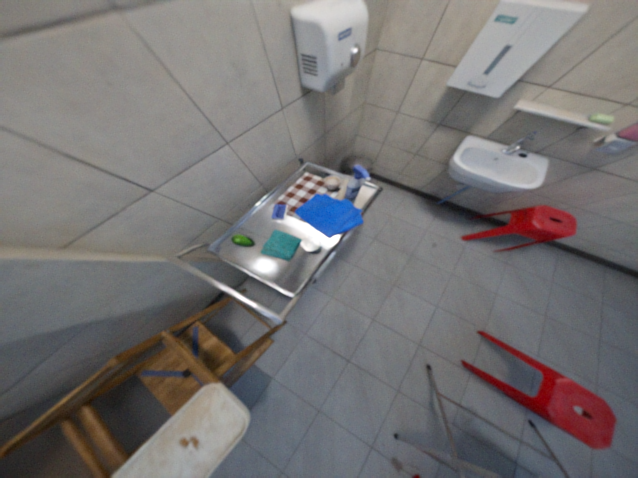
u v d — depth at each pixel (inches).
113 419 25.79
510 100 31.84
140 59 11.99
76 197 13.86
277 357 46.63
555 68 26.24
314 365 45.94
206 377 23.32
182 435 21.08
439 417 41.71
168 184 18.93
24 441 18.00
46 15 8.76
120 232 18.17
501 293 54.50
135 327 30.02
